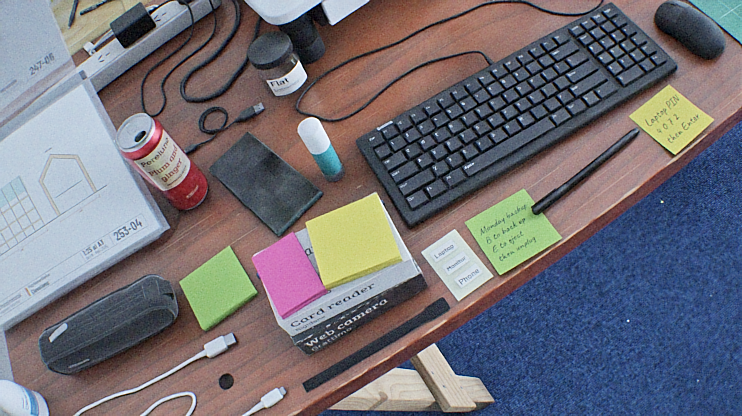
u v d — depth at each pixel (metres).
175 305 0.691
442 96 0.738
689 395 1.161
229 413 0.630
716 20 0.710
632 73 0.683
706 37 0.671
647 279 1.319
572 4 0.788
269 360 0.650
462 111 0.721
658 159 0.643
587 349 1.283
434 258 0.657
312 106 0.812
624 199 0.636
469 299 0.626
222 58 0.912
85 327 0.668
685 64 0.694
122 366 0.692
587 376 1.253
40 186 0.735
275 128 0.810
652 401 1.182
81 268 0.756
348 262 0.585
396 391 0.946
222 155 0.812
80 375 0.701
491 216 0.665
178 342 0.689
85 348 0.664
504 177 0.685
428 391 1.045
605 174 0.653
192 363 0.671
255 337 0.668
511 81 0.718
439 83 0.776
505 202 0.669
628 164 0.651
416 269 0.606
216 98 0.870
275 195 0.744
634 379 1.218
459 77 0.772
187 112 0.873
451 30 0.817
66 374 0.694
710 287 1.262
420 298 0.641
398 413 1.328
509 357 1.325
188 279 0.723
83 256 0.754
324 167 0.717
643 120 0.671
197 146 0.828
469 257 0.649
